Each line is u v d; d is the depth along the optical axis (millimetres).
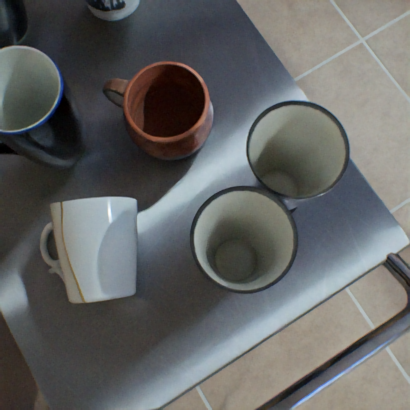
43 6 642
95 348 540
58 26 635
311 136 477
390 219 568
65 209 491
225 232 518
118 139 597
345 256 559
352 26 1582
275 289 551
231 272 542
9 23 580
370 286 1387
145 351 538
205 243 464
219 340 540
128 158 591
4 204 580
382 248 560
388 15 1588
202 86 533
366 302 1377
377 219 568
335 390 1325
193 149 555
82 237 486
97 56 623
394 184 1456
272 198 425
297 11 1597
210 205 430
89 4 612
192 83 569
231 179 582
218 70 616
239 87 610
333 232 565
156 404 525
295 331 1362
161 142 522
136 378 532
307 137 482
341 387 1326
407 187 1453
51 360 538
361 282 1390
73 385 531
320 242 563
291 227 421
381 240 562
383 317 1367
